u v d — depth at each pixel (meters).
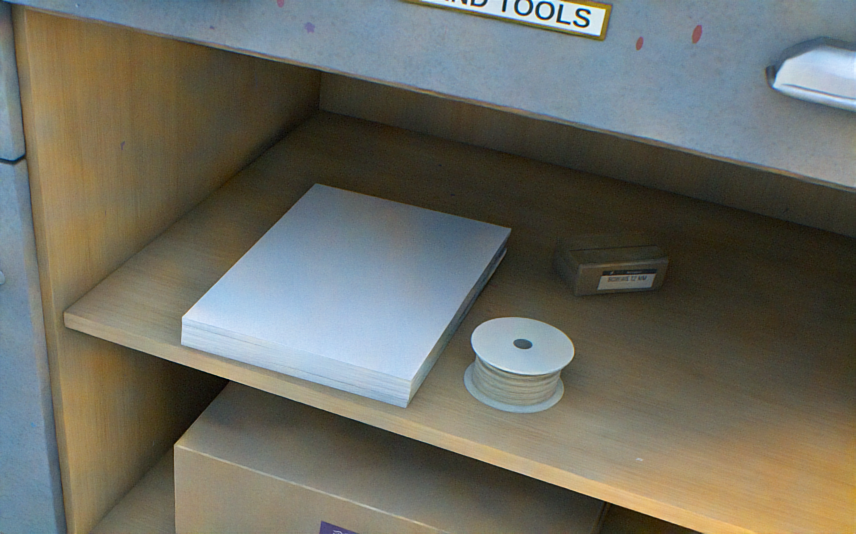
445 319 1.033
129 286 1.116
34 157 0.963
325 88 1.419
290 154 1.340
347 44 0.753
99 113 1.017
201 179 1.232
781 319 1.105
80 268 1.082
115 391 1.232
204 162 1.224
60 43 0.930
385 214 1.177
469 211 1.248
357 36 0.747
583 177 1.318
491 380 0.980
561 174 1.322
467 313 1.095
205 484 1.188
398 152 1.352
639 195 1.289
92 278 1.108
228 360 1.027
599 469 0.928
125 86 1.038
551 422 0.973
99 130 1.026
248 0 0.766
